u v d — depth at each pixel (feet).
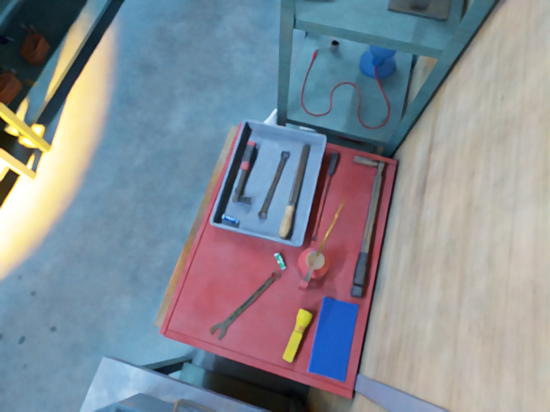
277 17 8.538
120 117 7.587
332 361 2.945
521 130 1.511
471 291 1.551
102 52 8.242
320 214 3.396
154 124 7.509
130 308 6.164
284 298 3.145
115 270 6.407
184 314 3.111
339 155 3.648
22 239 6.647
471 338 1.450
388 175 3.557
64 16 7.866
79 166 7.180
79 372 5.813
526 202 1.338
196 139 7.359
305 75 4.144
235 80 7.885
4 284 6.351
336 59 4.221
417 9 2.682
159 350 5.912
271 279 3.181
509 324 1.241
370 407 2.435
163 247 6.544
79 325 6.077
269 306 3.123
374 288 3.216
